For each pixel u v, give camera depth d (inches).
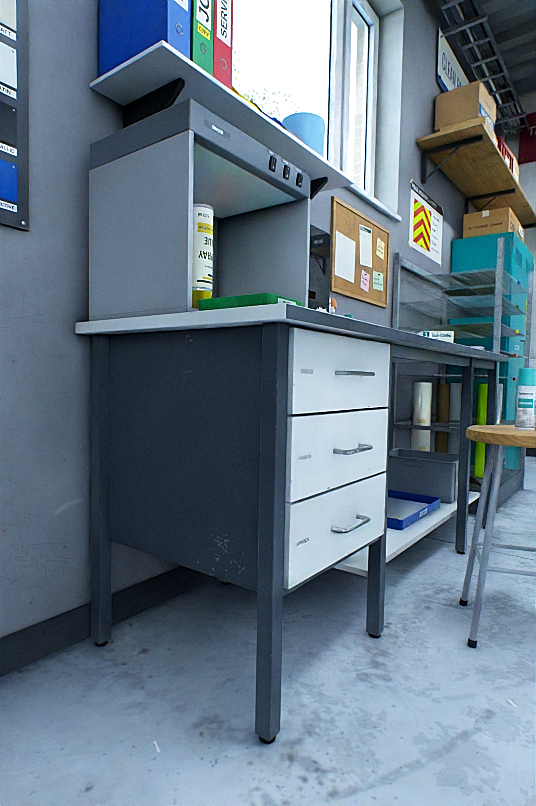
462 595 65.51
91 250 51.21
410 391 132.84
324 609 63.64
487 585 72.23
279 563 39.51
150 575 62.88
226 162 48.15
